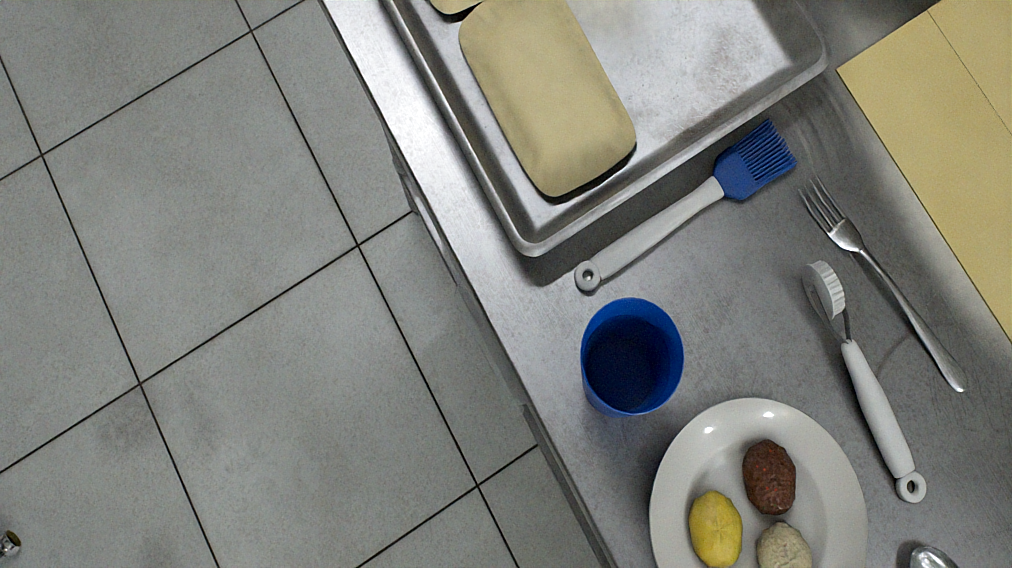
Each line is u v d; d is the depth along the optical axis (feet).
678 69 2.574
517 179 2.505
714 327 2.425
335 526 5.123
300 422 5.248
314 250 5.472
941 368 2.387
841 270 2.456
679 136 2.529
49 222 5.517
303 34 5.779
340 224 5.506
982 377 2.391
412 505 5.146
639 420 2.373
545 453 4.493
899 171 2.516
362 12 2.630
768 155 2.498
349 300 5.404
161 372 5.314
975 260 2.452
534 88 2.482
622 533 2.312
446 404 5.268
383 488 5.167
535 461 5.195
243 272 5.442
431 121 2.556
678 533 2.272
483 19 2.575
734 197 2.483
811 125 2.546
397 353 5.334
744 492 2.319
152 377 5.308
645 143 2.527
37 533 5.122
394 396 5.279
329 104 5.675
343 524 5.125
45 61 5.747
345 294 5.412
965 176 2.504
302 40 5.771
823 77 2.577
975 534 2.305
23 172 5.588
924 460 2.346
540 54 2.503
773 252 2.467
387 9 2.518
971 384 2.387
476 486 5.167
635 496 2.331
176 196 5.549
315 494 5.159
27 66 5.741
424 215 4.761
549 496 5.153
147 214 5.525
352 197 5.543
